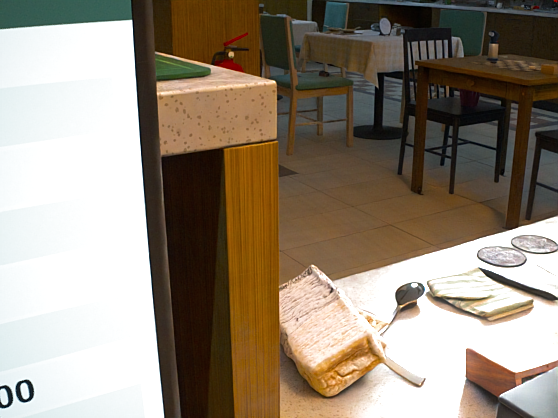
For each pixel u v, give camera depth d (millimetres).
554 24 5646
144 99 290
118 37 274
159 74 421
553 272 930
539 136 3100
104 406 323
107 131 284
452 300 842
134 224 304
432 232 3121
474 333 776
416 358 727
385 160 4325
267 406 496
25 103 262
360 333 650
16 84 258
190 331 530
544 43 5781
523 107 2915
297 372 703
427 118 3721
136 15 277
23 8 250
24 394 298
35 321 291
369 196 3626
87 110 276
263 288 461
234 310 453
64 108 271
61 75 266
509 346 674
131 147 292
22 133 265
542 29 5768
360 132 5020
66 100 270
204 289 485
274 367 488
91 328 307
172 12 2703
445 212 3382
